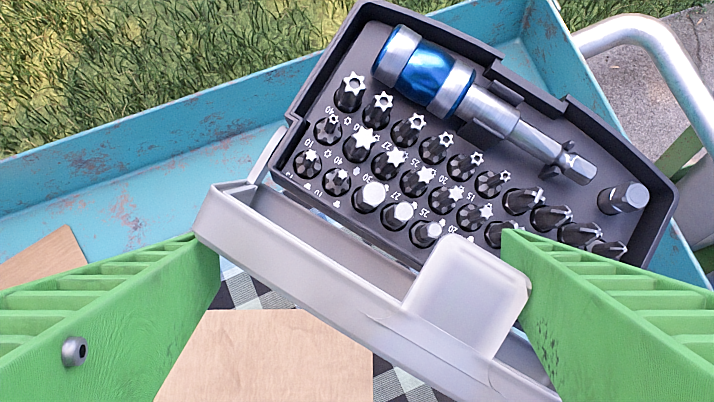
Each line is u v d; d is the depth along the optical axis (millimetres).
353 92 156
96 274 103
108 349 81
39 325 75
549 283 105
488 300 115
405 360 116
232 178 481
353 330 115
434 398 415
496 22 473
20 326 75
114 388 83
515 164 176
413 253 169
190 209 475
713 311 77
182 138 469
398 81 162
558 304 100
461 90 159
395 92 173
